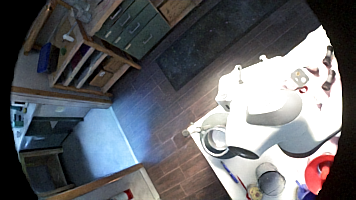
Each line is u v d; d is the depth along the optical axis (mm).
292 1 1310
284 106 235
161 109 1852
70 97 1601
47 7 1105
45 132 2137
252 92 345
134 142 1983
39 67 1288
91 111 2397
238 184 652
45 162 2673
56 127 2246
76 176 2478
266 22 1424
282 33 1355
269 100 264
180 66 1786
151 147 1869
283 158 586
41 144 2245
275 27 1385
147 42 1723
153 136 1869
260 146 269
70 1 1371
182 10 1698
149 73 1970
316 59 554
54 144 2501
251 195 589
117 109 2154
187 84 1735
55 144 2522
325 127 255
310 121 239
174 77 1808
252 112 281
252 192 589
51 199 864
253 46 1467
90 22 1183
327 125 252
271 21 1403
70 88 1587
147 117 1928
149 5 1327
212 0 1685
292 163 569
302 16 1269
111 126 2179
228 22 1586
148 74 1975
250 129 283
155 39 1753
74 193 1039
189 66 1738
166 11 1592
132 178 1639
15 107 1686
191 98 1701
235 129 308
